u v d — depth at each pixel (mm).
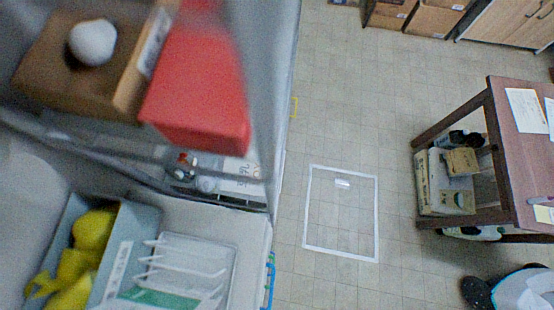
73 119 444
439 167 1429
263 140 200
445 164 1414
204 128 268
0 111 301
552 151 935
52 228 430
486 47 1996
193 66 296
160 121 270
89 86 384
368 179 1610
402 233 1495
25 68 321
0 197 344
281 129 367
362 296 1377
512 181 894
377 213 1533
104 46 369
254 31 90
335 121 1756
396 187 1593
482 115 1779
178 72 293
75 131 451
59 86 371
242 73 124
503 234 1362
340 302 1366
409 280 1406
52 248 417
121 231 446
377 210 1539
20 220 375
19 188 367
